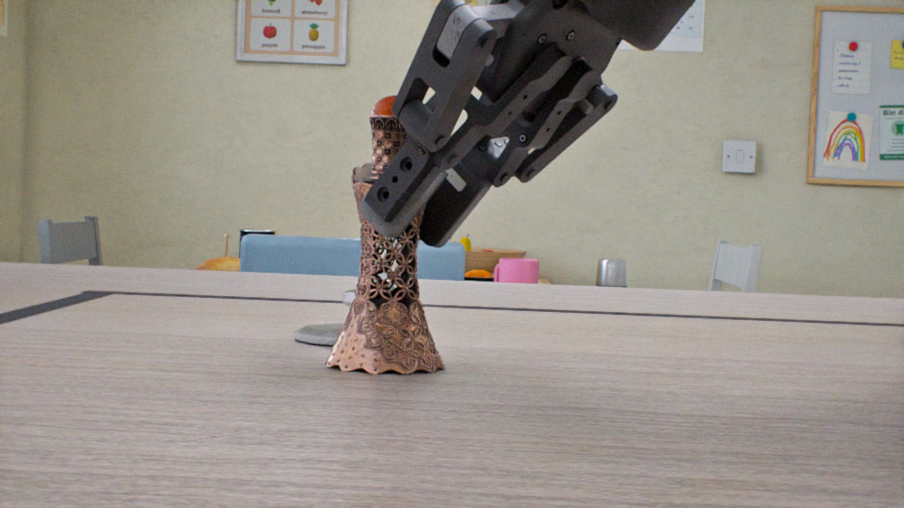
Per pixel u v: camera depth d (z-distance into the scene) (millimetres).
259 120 4085
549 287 1241
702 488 409
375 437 471
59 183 4117
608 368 682
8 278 1105
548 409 546
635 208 4052
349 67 4068
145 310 885
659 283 4058
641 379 646
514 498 386
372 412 523
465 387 598
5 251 3985
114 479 391
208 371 617
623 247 4058
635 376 655
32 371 596
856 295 4037
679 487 409
